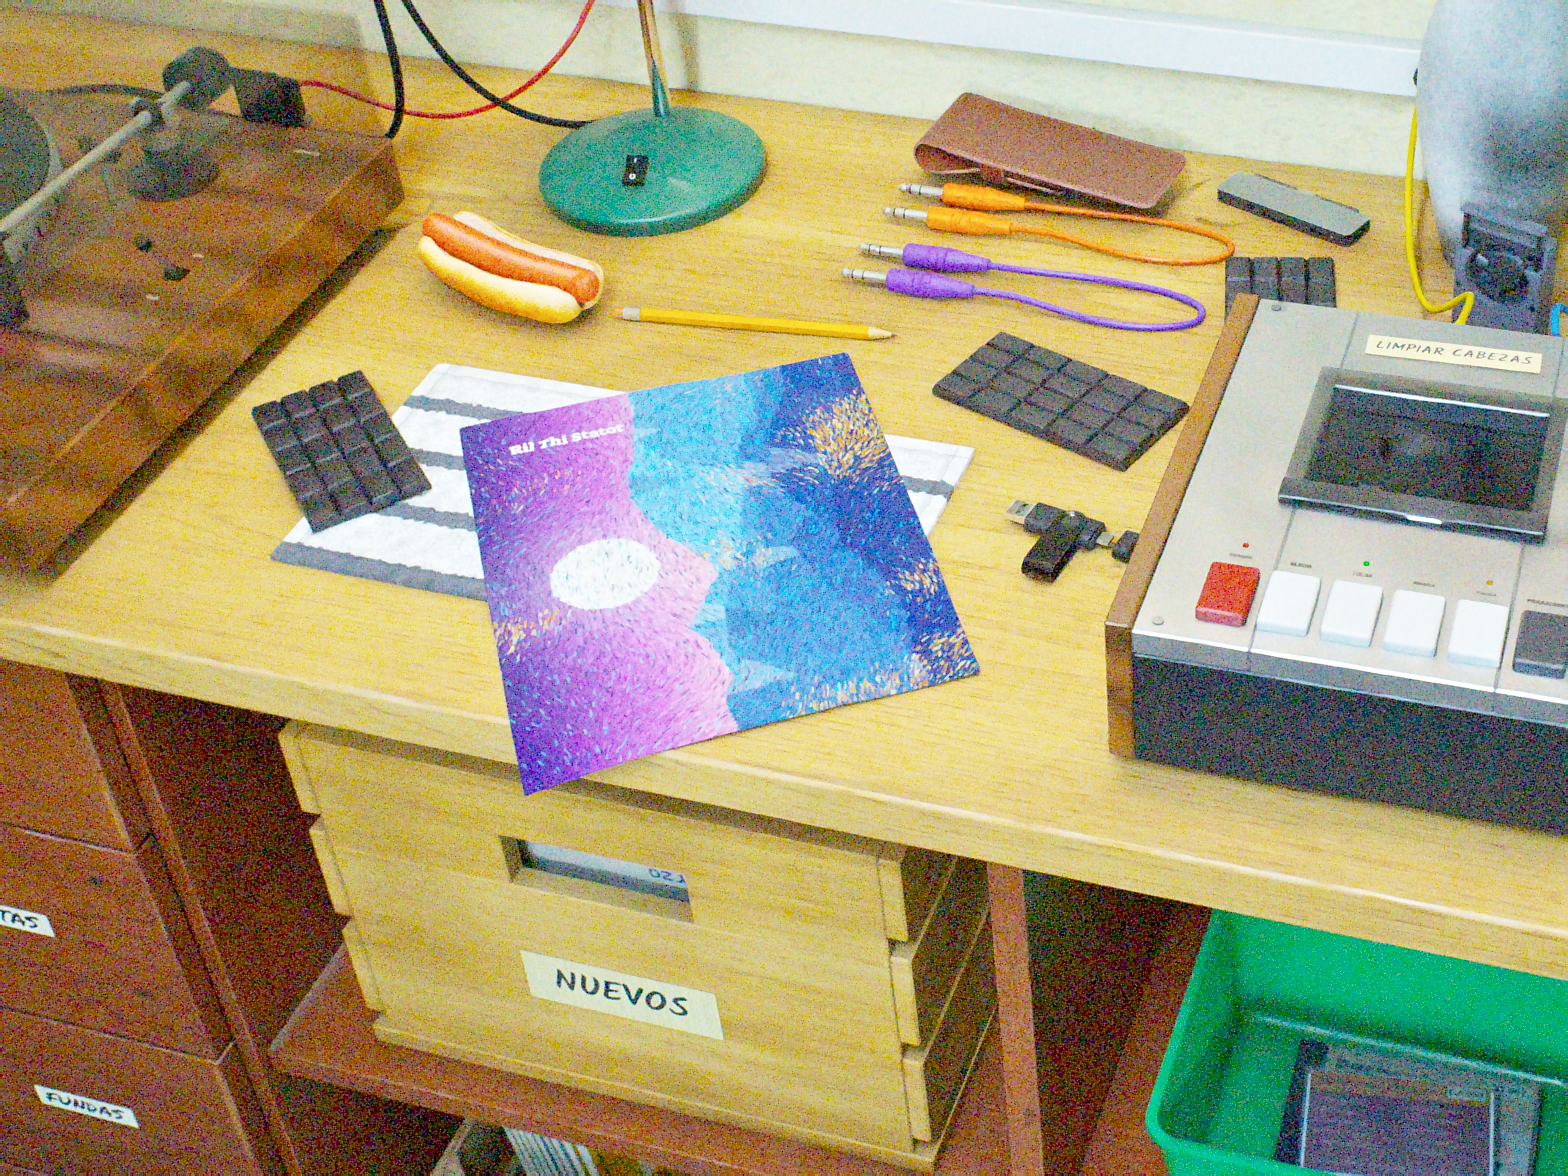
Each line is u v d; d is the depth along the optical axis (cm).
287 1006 143.7
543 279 133.7
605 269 140.0
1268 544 104.3
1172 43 143.3
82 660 115.9
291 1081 145.4
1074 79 148.8
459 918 132.5
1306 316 118.6
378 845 130.6
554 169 146.6
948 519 119.9
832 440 124.8
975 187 143.6
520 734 108.2
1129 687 102.0
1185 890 102.0
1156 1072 138.8
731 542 118.3
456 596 116.3
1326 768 101.6
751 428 125.9
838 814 105.9
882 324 134.4
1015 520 118.9
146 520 121.9
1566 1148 133.4
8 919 136.4
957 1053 134.5
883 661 111.1
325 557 118.5
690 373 131.0
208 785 132.4
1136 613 100.7
